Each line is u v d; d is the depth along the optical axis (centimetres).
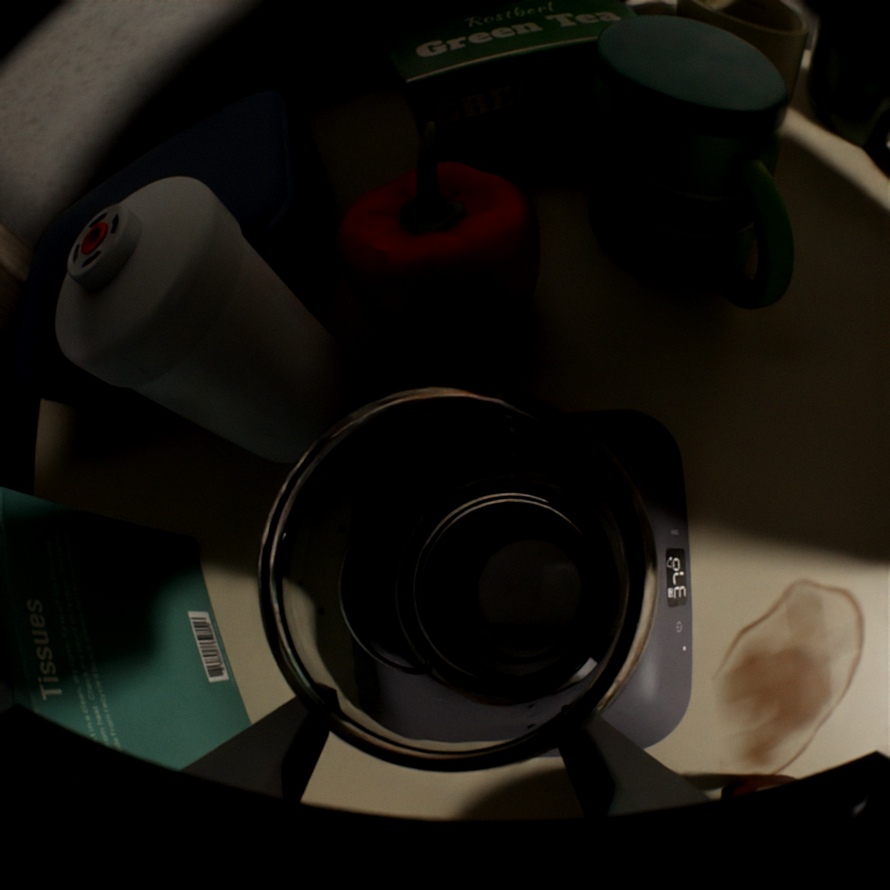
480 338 24.7
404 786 20.1
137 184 24.2
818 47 18.4
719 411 21.2
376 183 28.9
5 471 84.1
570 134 25.2
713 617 19.1
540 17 20.4
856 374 19.7
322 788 20.8
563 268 24.6
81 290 12.4
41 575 14.4
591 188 22.4
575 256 24.7
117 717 14.6
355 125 31.1
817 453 19.5
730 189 16.0
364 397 25.3
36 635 12.9
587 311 23.8
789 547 18.9
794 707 16.8
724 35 13.8
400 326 20.5
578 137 25.5
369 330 26.2
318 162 28.0
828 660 17.0
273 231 20.9
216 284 13.1
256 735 7.9
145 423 28.4
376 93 31.8
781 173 23.2
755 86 12.8
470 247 18.0
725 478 20.4
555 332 23.9
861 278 20.6
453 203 20.2
